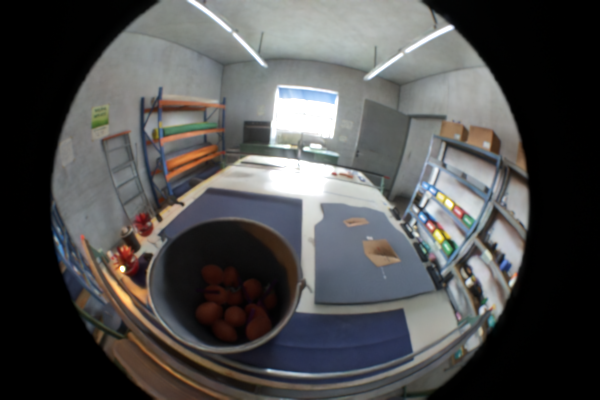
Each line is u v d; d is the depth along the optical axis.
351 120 2.973
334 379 0.164
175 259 0.243
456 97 0.717
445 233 1.149
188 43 1.060
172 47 0.893
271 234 0.319
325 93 2.785
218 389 0.065
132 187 1.335
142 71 0.706
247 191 1.049
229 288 0.344
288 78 2.660
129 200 1.171
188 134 1.833
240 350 0.102
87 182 0.479
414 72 1.306
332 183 1.388
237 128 3.437
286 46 1.777
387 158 2.722
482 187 0.489
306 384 0.158
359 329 0.305
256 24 1.010
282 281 0.333
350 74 2.374
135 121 1.069
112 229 0.954
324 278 0.470
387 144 2.566
